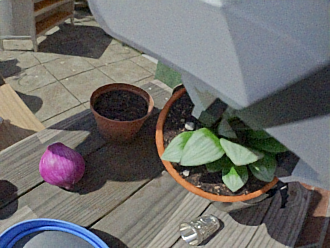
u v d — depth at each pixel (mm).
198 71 62
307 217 318
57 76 1718
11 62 1751
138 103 327
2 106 557
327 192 317
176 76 654
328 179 51
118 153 335
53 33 2402
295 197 337
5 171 257
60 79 1695
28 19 1598
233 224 279
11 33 1714
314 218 291
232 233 267
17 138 493
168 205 286
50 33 2396
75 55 2040
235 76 52
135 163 328
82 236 215
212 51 50
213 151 96
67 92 1590
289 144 56
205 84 66
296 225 288
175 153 111
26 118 550
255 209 305
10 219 209
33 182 260
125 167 318
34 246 191
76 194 267
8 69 1658
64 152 252
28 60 1826
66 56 1994
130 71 2009
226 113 115
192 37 51
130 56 2251
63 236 214
